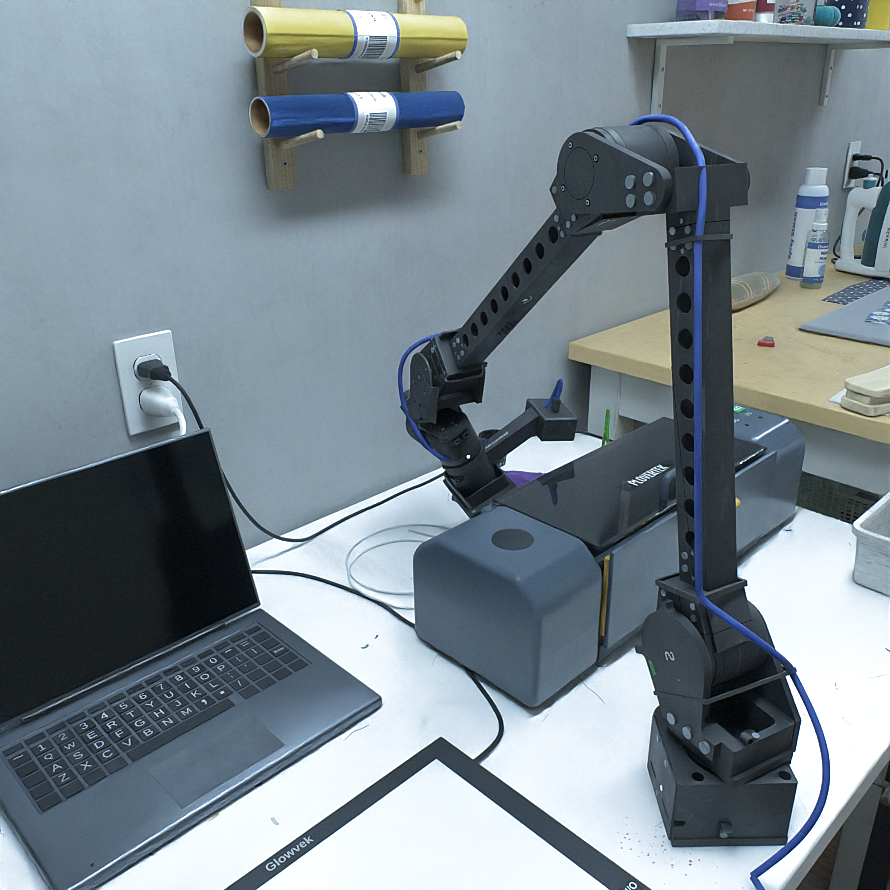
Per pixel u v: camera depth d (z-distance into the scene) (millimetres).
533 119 1318
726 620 642
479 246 1312
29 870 683
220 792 735
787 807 683
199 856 693
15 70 803
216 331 1031
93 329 924
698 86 1610
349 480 1256
